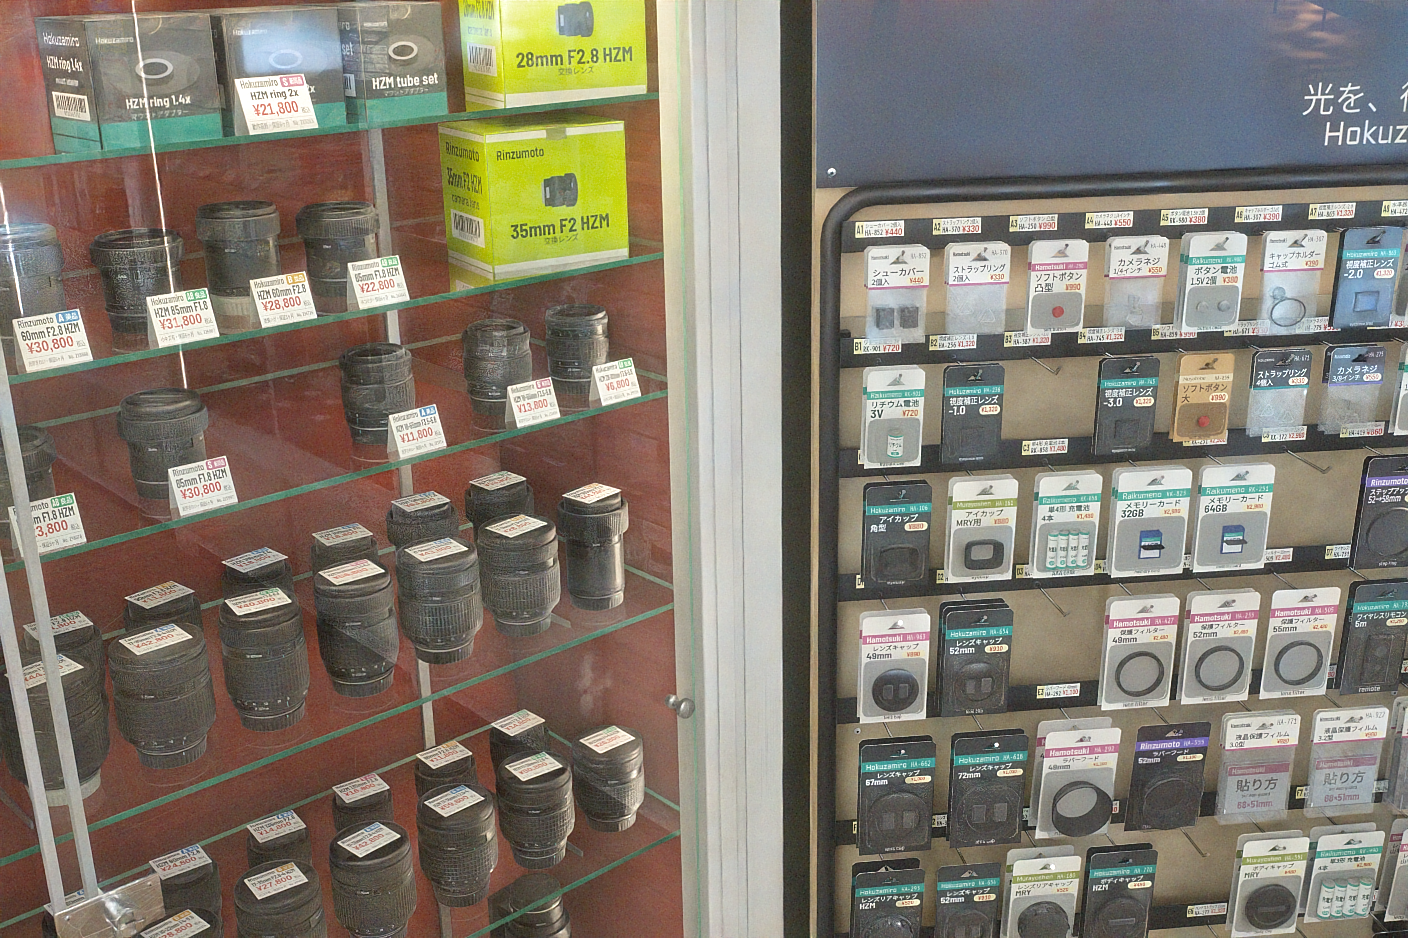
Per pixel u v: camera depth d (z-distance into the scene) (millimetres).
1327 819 1904
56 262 1205
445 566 1504
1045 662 1788
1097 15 1547
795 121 2199
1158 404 1697
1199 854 1900
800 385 2336
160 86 1230
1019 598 1757
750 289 1572
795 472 2375
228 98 1277
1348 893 1785
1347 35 1582
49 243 1199
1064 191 1573
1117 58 1563
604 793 1742
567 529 1634
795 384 2328
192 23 1237
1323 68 1590
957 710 1661
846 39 1528
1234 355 1687
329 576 1462
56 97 1247
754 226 1555
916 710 1656
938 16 1530
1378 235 1518
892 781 1677
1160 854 1894
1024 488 1712
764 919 1834
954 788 1689
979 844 1722
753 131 1524
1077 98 1572
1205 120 1595
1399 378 1596
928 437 1680
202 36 1245
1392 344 1704
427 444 1427
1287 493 1750
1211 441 1679
